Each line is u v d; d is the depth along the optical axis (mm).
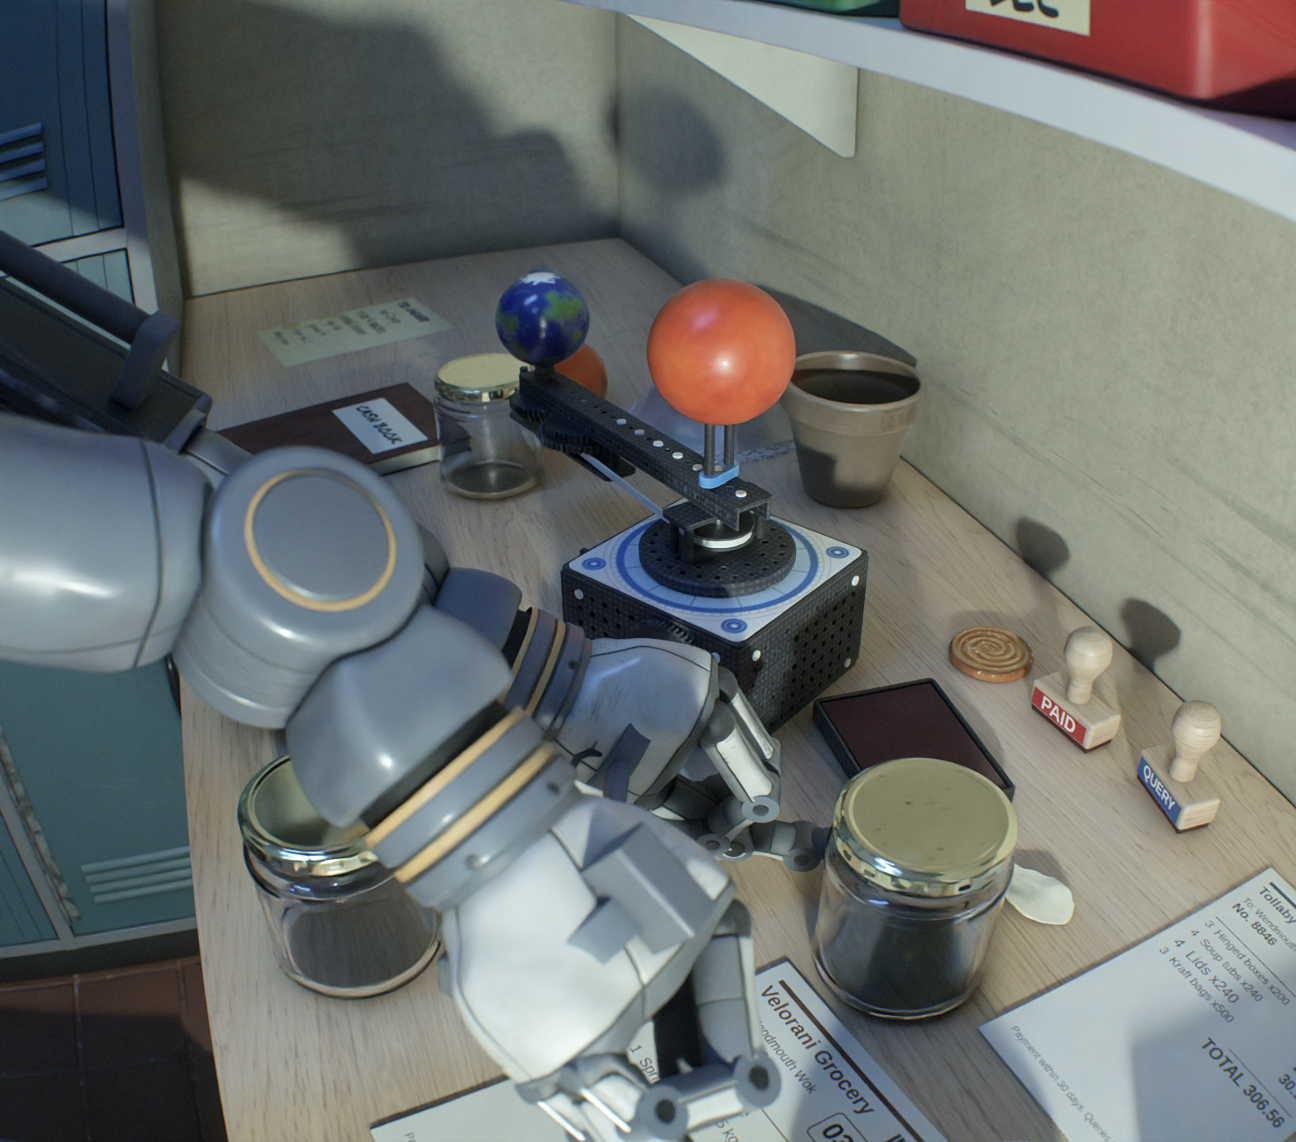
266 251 1469
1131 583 752
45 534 272
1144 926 553
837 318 1077
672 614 657
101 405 444
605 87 1514
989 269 835
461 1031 512
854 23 455
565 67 1481
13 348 434
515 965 300
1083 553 798
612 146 1560
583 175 1568
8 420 282
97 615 283
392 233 1518
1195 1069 469
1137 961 532
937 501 942
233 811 636
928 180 883
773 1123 467
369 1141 457
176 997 1390
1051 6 346
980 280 849
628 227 1583
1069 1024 502
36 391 425
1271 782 643
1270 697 637
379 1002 525
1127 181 668
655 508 715
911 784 512
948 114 834
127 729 1238
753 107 1145
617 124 1543
